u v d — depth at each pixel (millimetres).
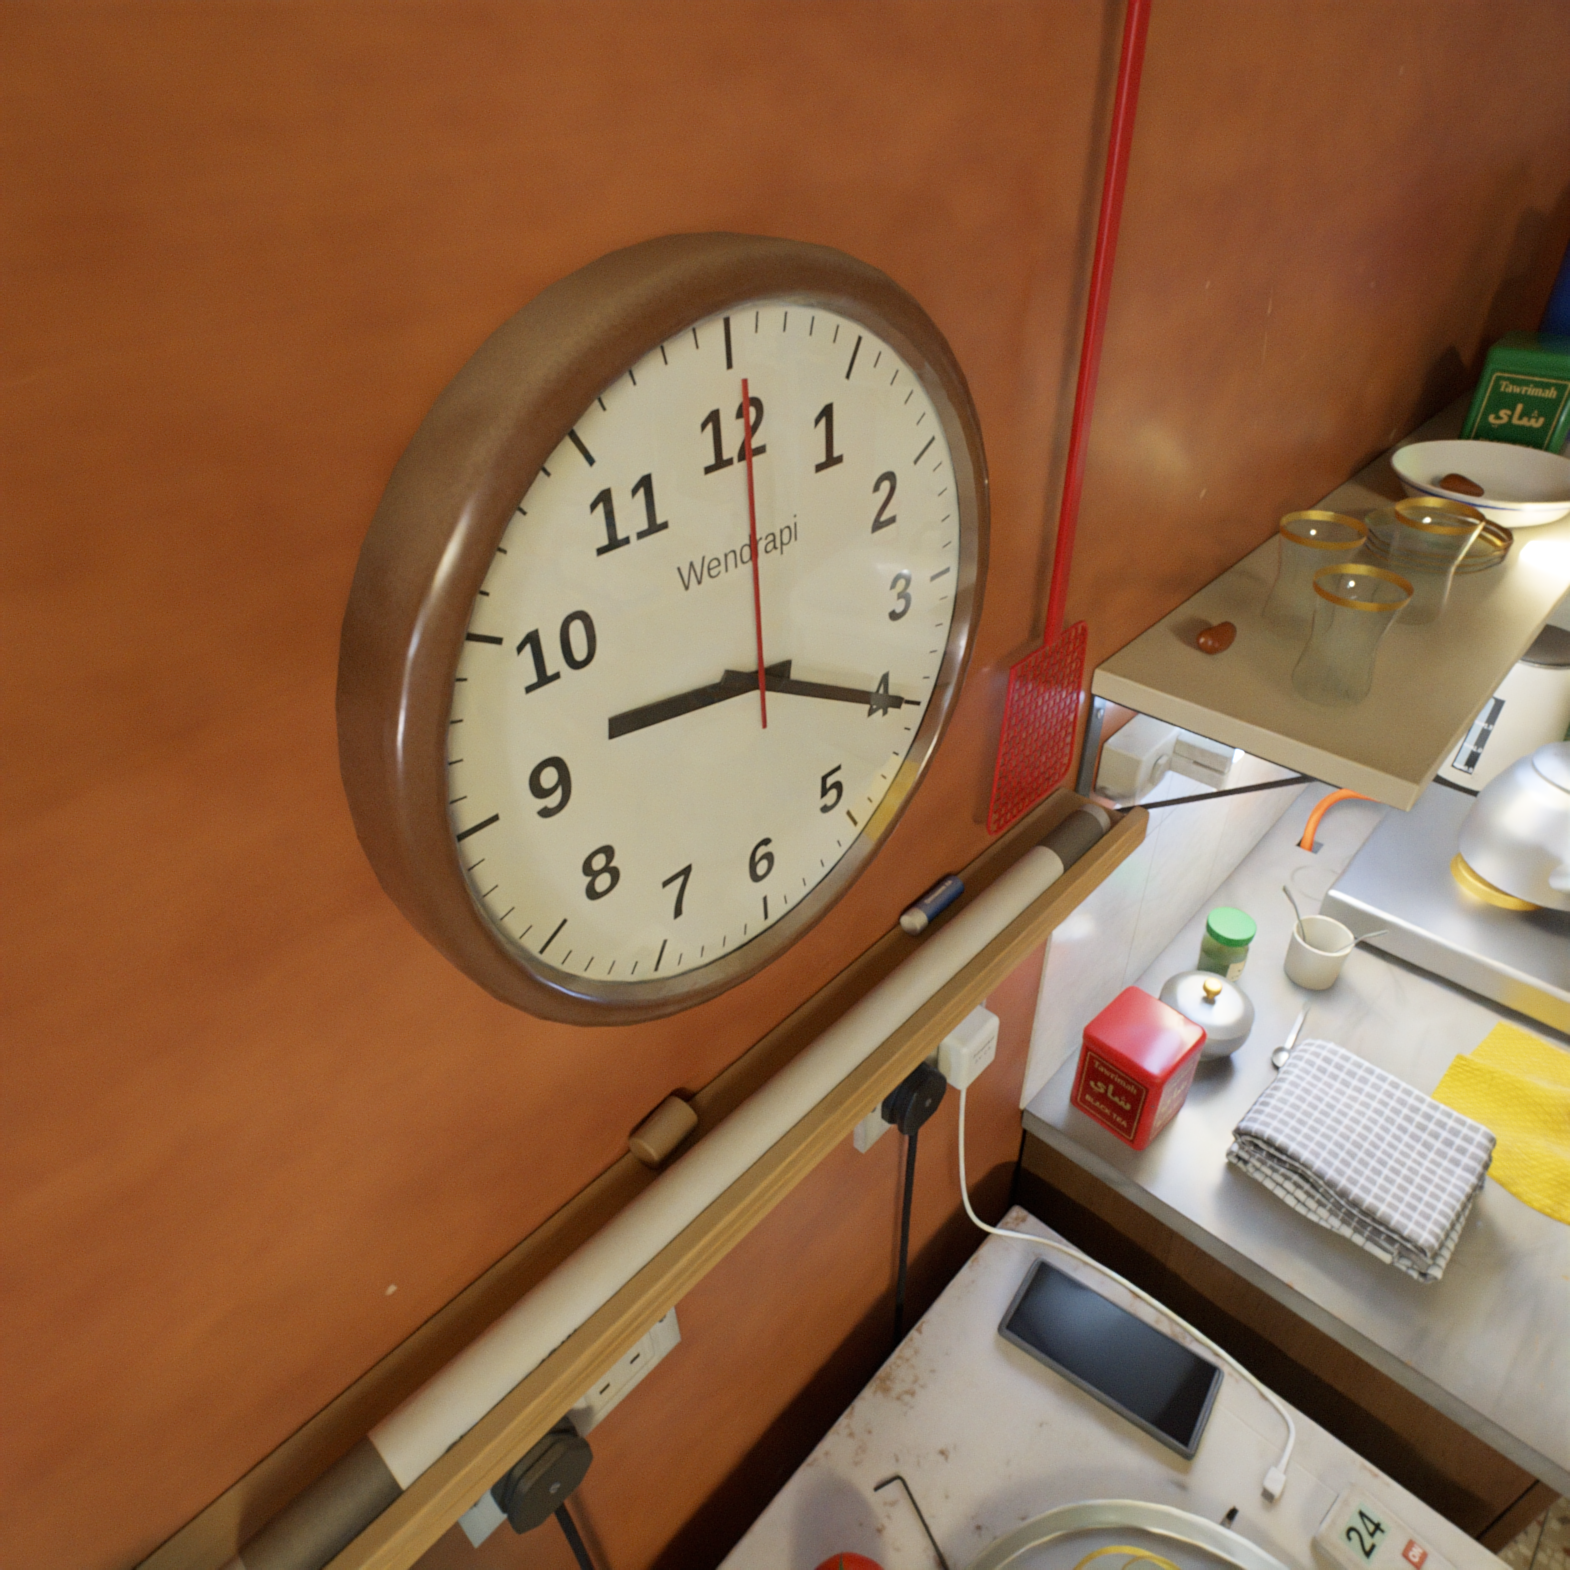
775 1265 705
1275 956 1146
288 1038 332
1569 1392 775
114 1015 286
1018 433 510
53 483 226
